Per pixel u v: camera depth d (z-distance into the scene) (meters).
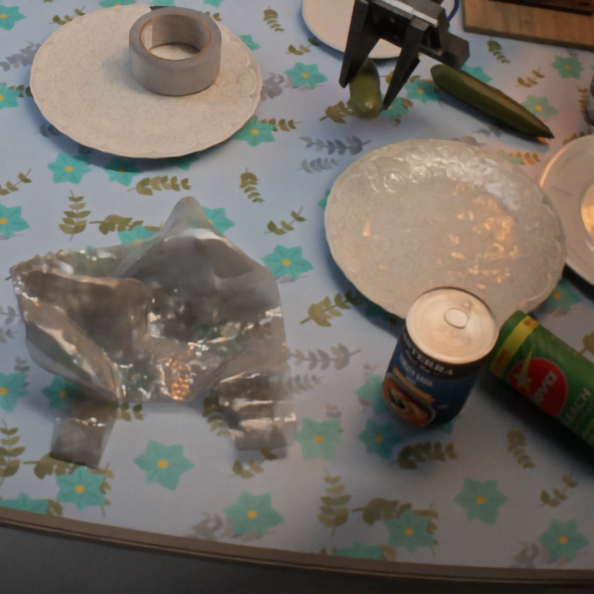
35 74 1.361
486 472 0.973
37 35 1.448
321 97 1.356
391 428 1.018
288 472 0.989
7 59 1.415
